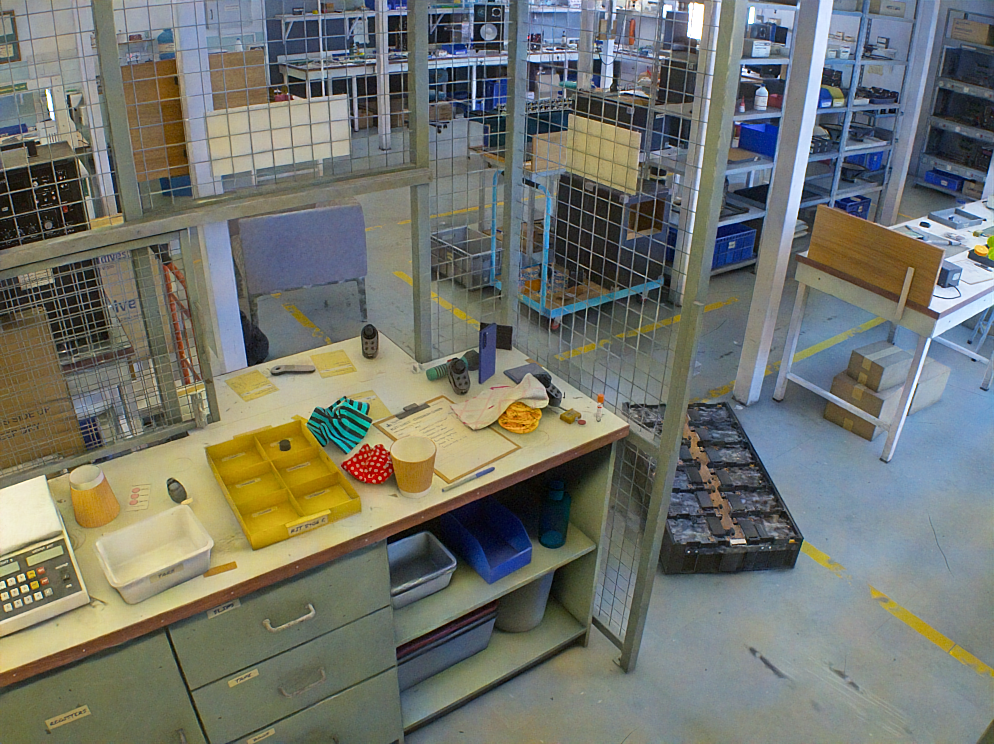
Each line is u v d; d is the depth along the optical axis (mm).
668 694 2275
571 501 2262
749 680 2315
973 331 4426
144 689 1435
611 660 2395
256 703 1641
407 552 2091
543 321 4559
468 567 2120
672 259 5125
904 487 3192
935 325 2961
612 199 4318
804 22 2874
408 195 6768
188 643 1453
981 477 3252
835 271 3282
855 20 8310
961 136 7622
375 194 6786
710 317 4672
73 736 1376
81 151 5452
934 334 2996
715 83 1465
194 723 1556
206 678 1521
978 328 4395
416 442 1716
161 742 1522
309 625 1631
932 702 2198
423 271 2095
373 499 1687
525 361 2254
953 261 3467
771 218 3322
